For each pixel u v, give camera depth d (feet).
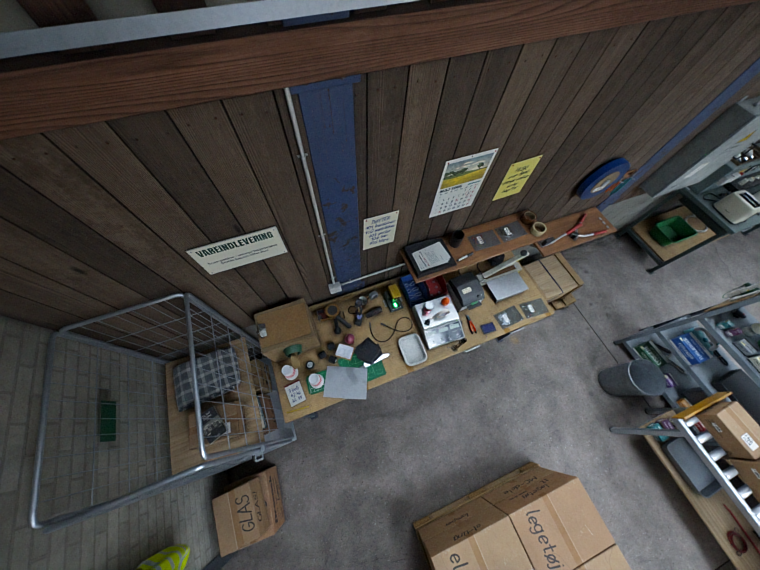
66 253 3.403
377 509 7.799
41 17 1.853
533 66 3.550
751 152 8.608
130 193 3.055
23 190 2.657
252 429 5.940
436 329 6.791
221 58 2.294
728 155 7.526
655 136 6.281
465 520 6.684
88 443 4.419
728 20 4.095
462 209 5.915
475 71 3.315
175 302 5.024
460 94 3.508
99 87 2.173
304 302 6.233
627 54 3.943
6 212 2.765
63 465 3.969
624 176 7.390
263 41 2.299
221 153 3.046
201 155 2.986
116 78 2.165
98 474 4.412
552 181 6.310
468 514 6.912
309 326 5.985
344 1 2.152
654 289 11.152
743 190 8.716
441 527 6.842
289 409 6.166
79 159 2.609
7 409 3.554
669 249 11.230
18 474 3.449
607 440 8.734
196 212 3.571
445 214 5.842
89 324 4.667
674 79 4.802
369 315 7.056
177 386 6.068
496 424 8.835
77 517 3.302
